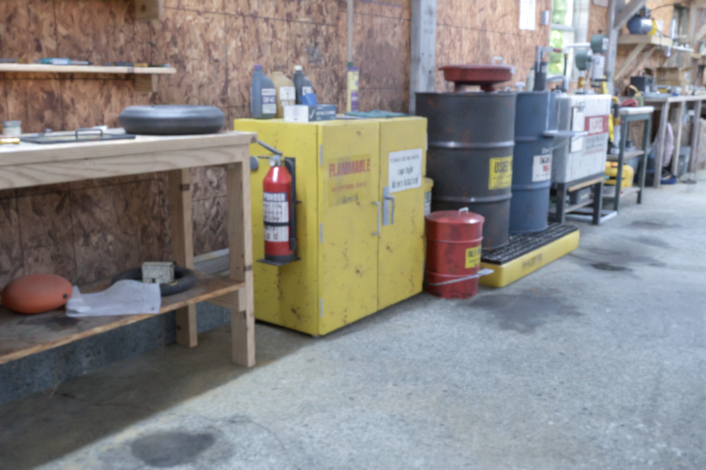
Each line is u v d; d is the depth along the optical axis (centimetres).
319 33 359.0
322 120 291.3
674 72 819.3
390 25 408.4
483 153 379.3
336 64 373.5
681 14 992.9
